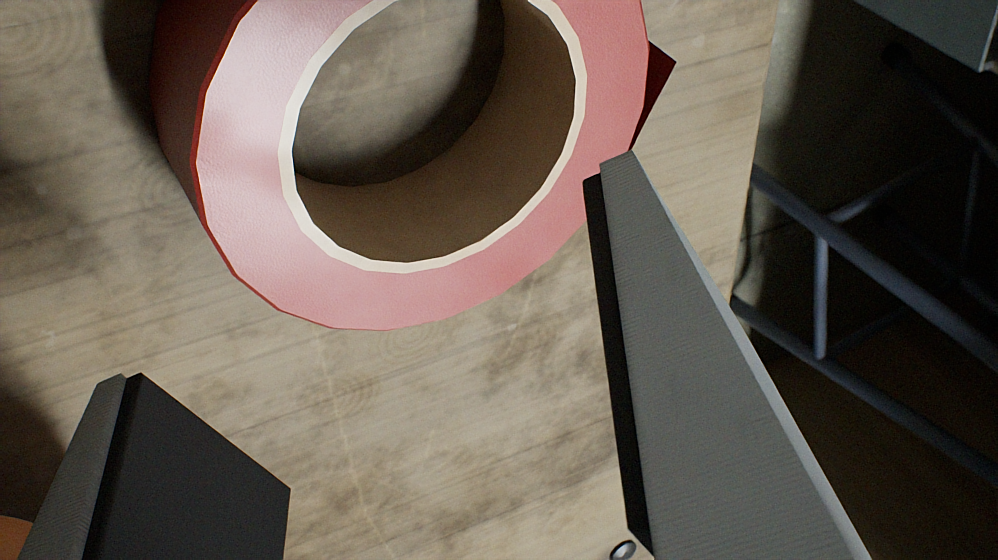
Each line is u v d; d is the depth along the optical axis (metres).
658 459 0.068
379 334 0.164
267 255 0.124
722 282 0.197
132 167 0.130
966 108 1.510
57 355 0.140
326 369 0.163
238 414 0.160
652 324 0.075
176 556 0.099
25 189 0.126
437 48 0.141
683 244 0.079
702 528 0.063
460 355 0.175
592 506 0.217
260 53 0.110
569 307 0.181
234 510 0.109
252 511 0.111
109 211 0.132
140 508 0.097
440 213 0.143
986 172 1.622
